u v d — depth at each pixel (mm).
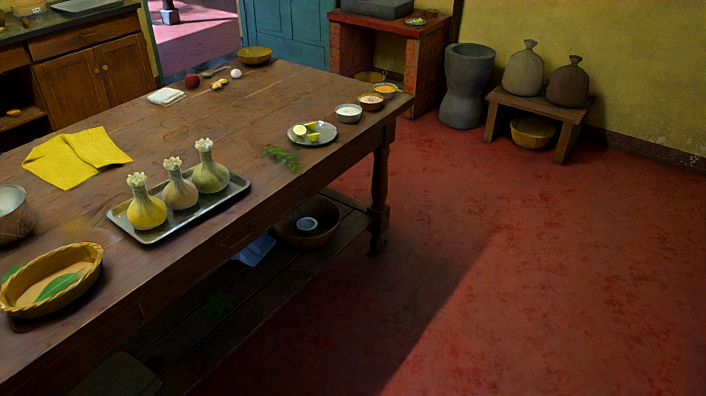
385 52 3910
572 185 2848
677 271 2259
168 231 1195
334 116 1774
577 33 3002
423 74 3372
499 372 1813
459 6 3316
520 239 2444
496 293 2143
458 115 3348
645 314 2043
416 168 2979
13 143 2896
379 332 1964
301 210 2205
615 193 2786
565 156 3054
